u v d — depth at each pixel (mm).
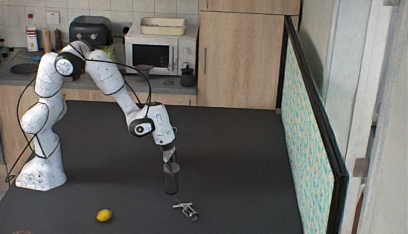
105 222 2334
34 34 3901
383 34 2257
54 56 2305
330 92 2375
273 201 2524
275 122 3258
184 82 3494
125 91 2415
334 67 2326
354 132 2439
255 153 2916
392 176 1422
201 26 3351
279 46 3387
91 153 2846
